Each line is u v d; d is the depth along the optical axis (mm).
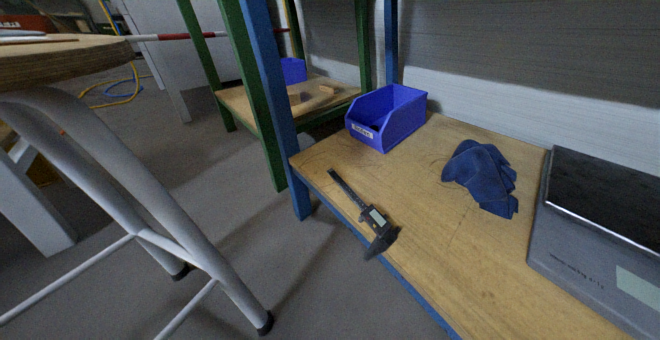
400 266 325
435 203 424
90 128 237
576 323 273
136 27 1097
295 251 576
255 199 736
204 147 1029
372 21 949
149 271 556
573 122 573
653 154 499
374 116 717
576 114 564
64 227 617
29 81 177
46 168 844
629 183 385
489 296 293
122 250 608
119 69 2471
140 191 272
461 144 521
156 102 1561
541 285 305
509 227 379
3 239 665
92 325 476
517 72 623
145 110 1438
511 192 444
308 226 639
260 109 642
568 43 532
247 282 520
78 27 5564
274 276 527
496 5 609
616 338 263
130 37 910
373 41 983
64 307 508
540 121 622
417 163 533
